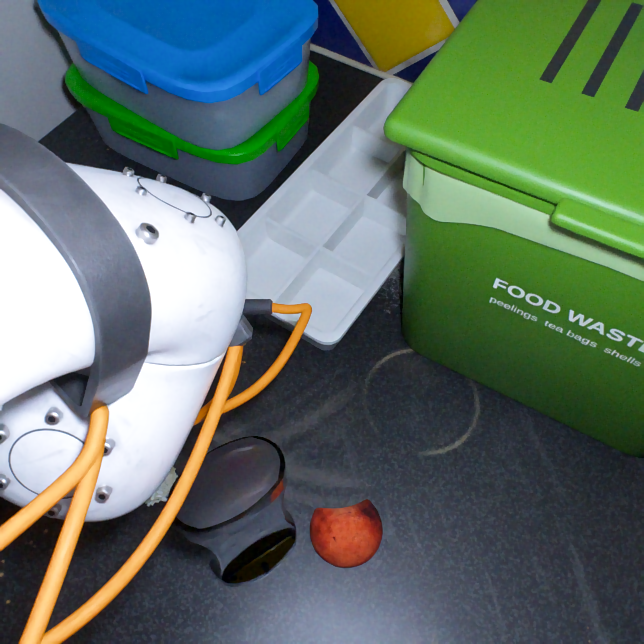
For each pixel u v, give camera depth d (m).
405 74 0.610
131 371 0.180
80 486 0.177
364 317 0.480
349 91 0.617
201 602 0.375
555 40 0.311
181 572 0.384
